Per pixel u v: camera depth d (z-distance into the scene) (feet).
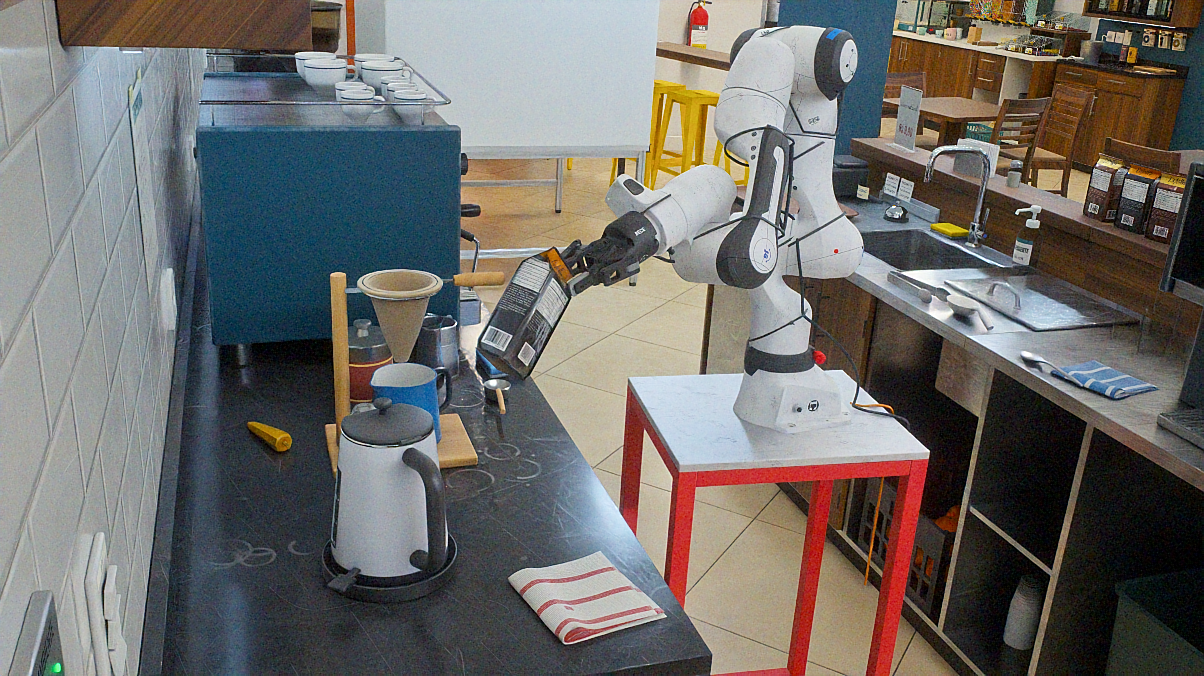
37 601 2.066
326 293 6.677
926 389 10.031
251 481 5.450
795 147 6.104
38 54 2.549
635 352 15.652
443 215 6.729
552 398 13.969
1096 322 8.613
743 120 5.477
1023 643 8.782
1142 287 8.965
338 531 4.572
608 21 16.757
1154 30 29.203
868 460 6.271
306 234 6.509
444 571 4.656
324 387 6.583
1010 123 33.212
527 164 27.657
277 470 5.572
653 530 11.007
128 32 2.893
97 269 3.299
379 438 4.389
